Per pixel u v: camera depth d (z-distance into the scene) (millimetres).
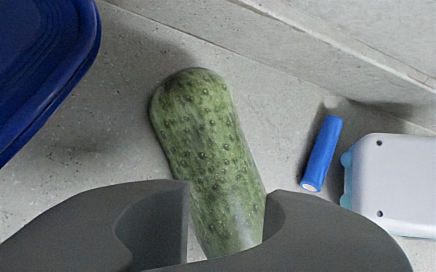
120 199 85
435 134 392
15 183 197
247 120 278
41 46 141
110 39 237
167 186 110
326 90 324
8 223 193
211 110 203
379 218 264
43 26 143
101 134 224
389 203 266
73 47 140
